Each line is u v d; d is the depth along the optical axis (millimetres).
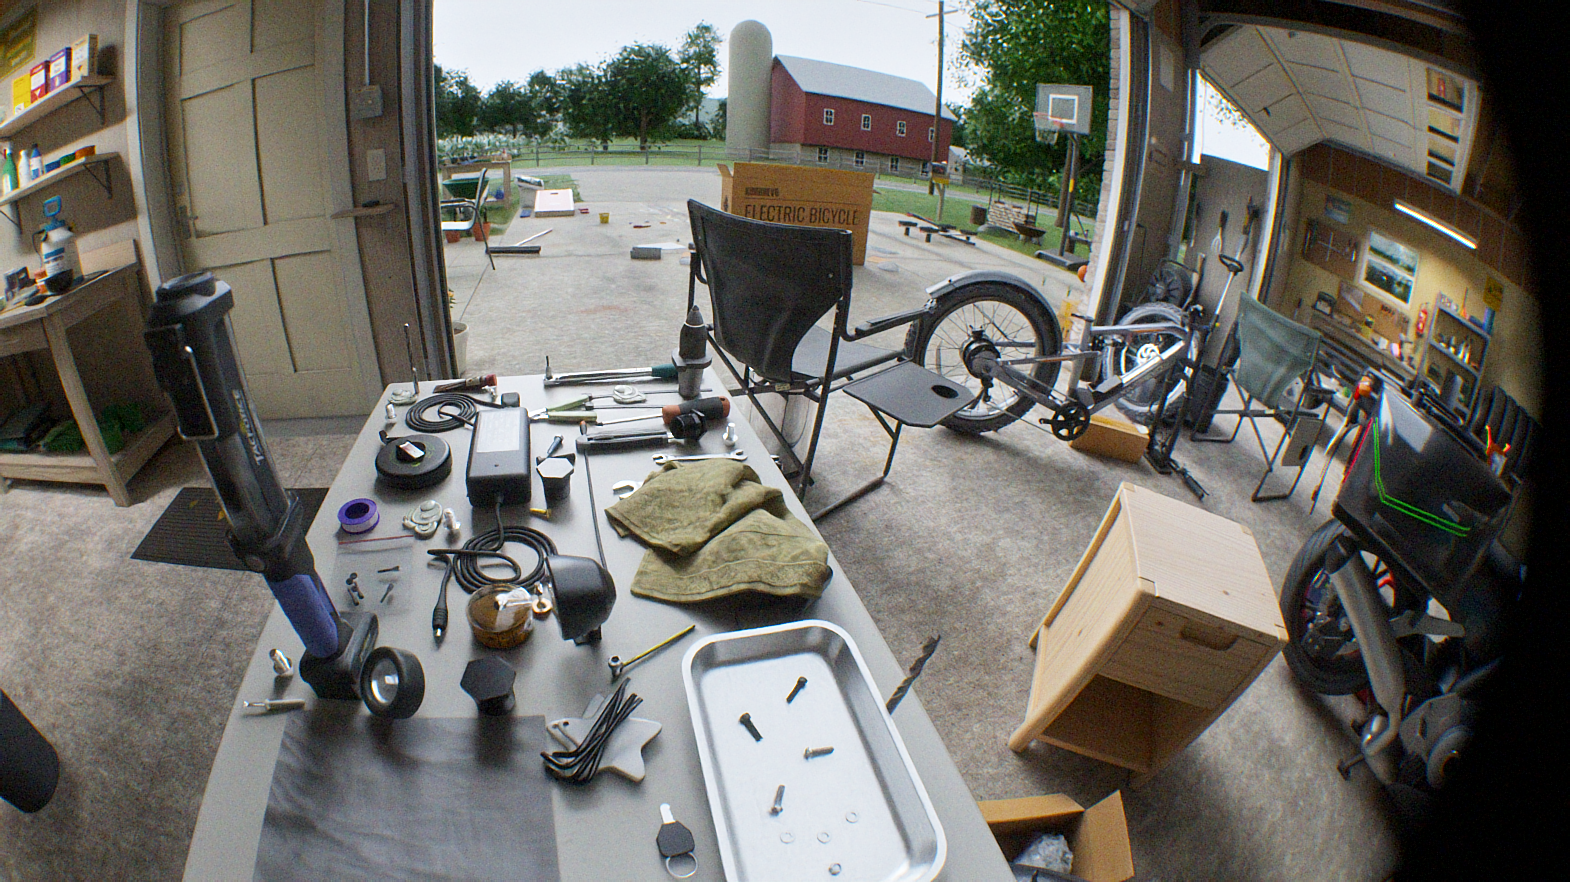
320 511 562
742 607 457
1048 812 567
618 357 2814
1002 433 2067
